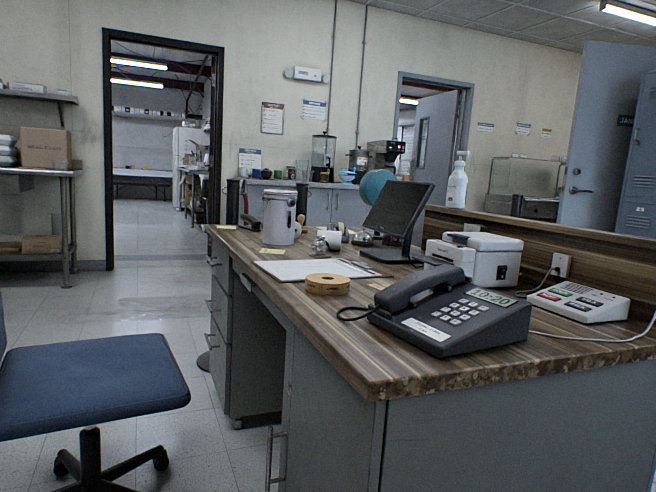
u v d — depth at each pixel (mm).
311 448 836
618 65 3288
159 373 1192
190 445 1641
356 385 605
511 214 2879
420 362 643
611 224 3508
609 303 898
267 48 4261
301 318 810
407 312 772
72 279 3718
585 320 868
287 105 4431
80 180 3880
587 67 3263
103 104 3830
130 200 11013
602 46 3248
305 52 4402
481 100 5275
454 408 661
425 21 4822
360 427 650
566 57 5633
